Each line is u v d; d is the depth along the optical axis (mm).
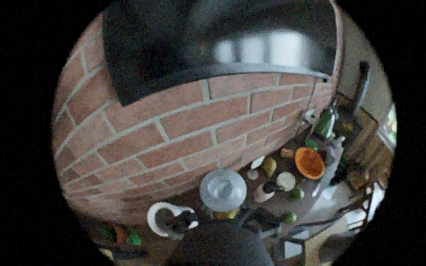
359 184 492
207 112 250
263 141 477
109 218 346
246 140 404
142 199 350
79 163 93
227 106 266
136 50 65
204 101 231
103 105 112
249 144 427
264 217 93
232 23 88
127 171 228
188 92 199
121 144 179
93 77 67
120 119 150
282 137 574
